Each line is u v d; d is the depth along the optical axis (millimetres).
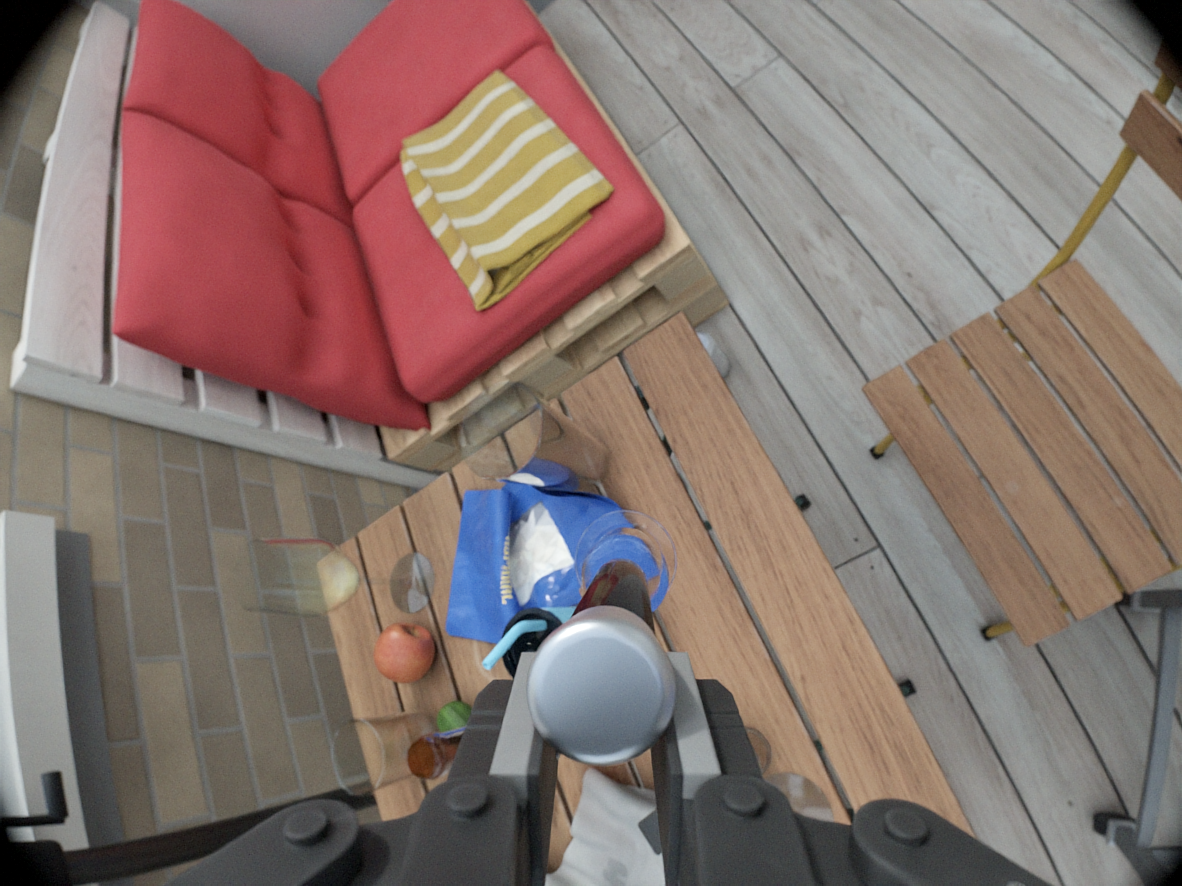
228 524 1023
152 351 867
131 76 1099
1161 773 713
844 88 1349
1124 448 620
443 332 1175
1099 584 608
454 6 1384
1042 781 935
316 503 1234
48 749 588
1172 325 968
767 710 509
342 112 1515
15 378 773
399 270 1260
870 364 1209
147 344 845
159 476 950
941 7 1274
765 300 1338
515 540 656
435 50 1372
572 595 602
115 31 1234
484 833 68
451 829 68
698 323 1394
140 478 917
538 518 643
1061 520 637
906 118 1268
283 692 945
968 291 1148
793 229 1340
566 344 1251
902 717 462
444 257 1203
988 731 991
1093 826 855
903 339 1189
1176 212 988
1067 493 639
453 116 1268
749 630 530
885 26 1330
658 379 619
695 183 1480
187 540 937
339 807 71
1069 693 945
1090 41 1104
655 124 1572
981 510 678
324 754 946
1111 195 575
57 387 819
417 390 1223
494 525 622
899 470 1147
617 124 1631
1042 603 630
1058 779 924
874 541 1143
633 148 1589
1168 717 725
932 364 733
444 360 1183
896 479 1146
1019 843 928
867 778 464
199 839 606
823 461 1215
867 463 1176
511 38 1283
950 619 1056
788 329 1301
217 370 962
